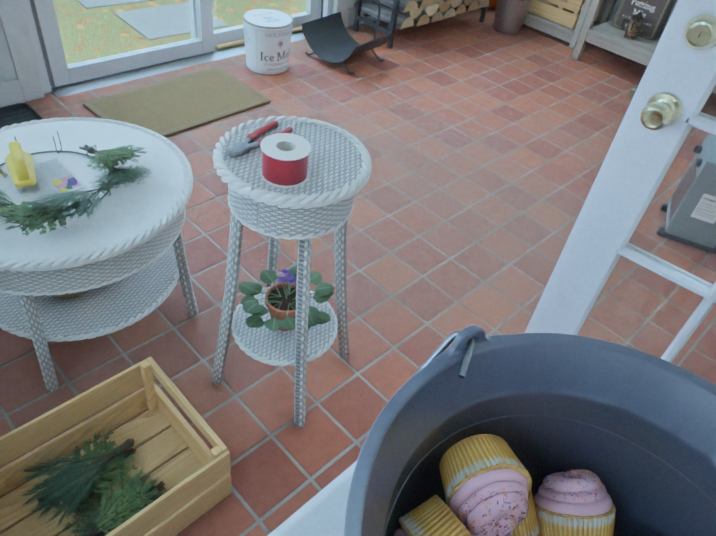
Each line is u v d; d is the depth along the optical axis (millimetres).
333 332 1563
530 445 473
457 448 416
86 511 1316
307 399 1632
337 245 1437
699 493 421
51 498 1292
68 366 1623
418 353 1803
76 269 1336
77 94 2739
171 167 1595
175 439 1488
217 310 1840
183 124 2623
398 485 379
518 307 2008
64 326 1525
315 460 1498
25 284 1330
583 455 469
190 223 2140
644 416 427
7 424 1476
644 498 456
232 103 2820
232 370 1676
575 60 3807
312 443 1533
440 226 2301
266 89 3004
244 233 2133
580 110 3250
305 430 1559
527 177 2652
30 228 1261
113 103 2689
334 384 1681
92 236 1353
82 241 1337
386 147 2706
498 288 2069
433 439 410
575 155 2860
